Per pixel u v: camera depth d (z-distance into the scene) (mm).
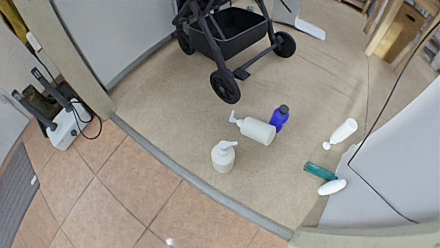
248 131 661
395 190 276
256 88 861
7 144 550
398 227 161
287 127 755
